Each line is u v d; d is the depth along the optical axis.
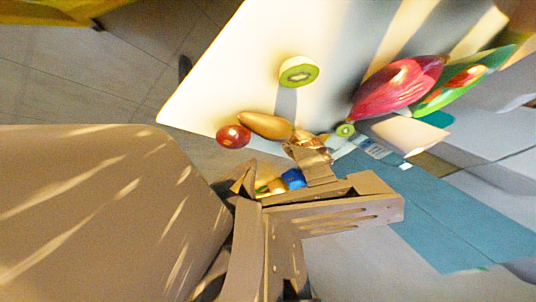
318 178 0.089
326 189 0.081
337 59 0.232
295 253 0.070
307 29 0.178
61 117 0.678
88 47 0.534
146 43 0.582
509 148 1.092
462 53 0.359
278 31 0.168
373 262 1.706
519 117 1.119
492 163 1.135
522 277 1.029
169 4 0.522
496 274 1.235
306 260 2.130
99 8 0.374
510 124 1.132
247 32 0.158
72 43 0.512
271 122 0.239
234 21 0.147
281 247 0.062
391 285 1.557
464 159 1.355
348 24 0.192
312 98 0.287
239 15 0.145
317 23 0.177
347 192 0.081
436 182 1.346
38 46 0.490
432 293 1.387
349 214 0.070
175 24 0.569
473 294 1.262
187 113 0.211
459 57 0.370
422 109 0.474
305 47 0.196
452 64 0.332
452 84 0.374
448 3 0.224
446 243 1.183
